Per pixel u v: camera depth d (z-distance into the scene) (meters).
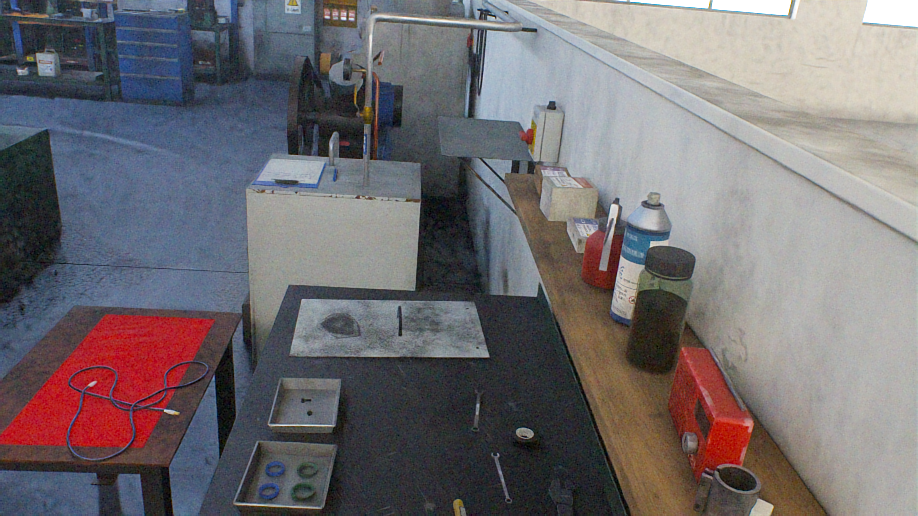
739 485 0.700
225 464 1.347
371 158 3.407
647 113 1.367
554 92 2.266
